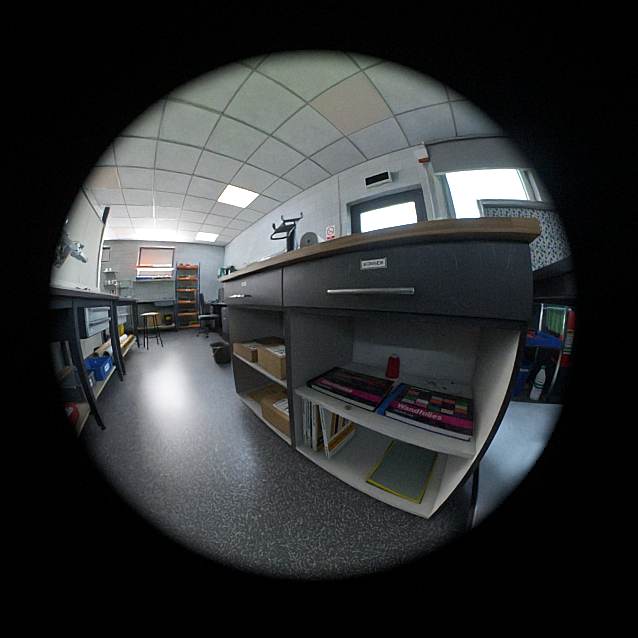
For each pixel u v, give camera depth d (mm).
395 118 896
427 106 621
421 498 327
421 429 370
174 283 4155
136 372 1317
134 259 3127
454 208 1193
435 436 329
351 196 1923
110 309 982
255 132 1164
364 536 274
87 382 422
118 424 554
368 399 529
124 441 464
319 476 591
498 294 198
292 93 712
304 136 1301
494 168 696
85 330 516
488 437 200
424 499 320
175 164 1286
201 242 4500
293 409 660
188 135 925
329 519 366
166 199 1965
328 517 375
